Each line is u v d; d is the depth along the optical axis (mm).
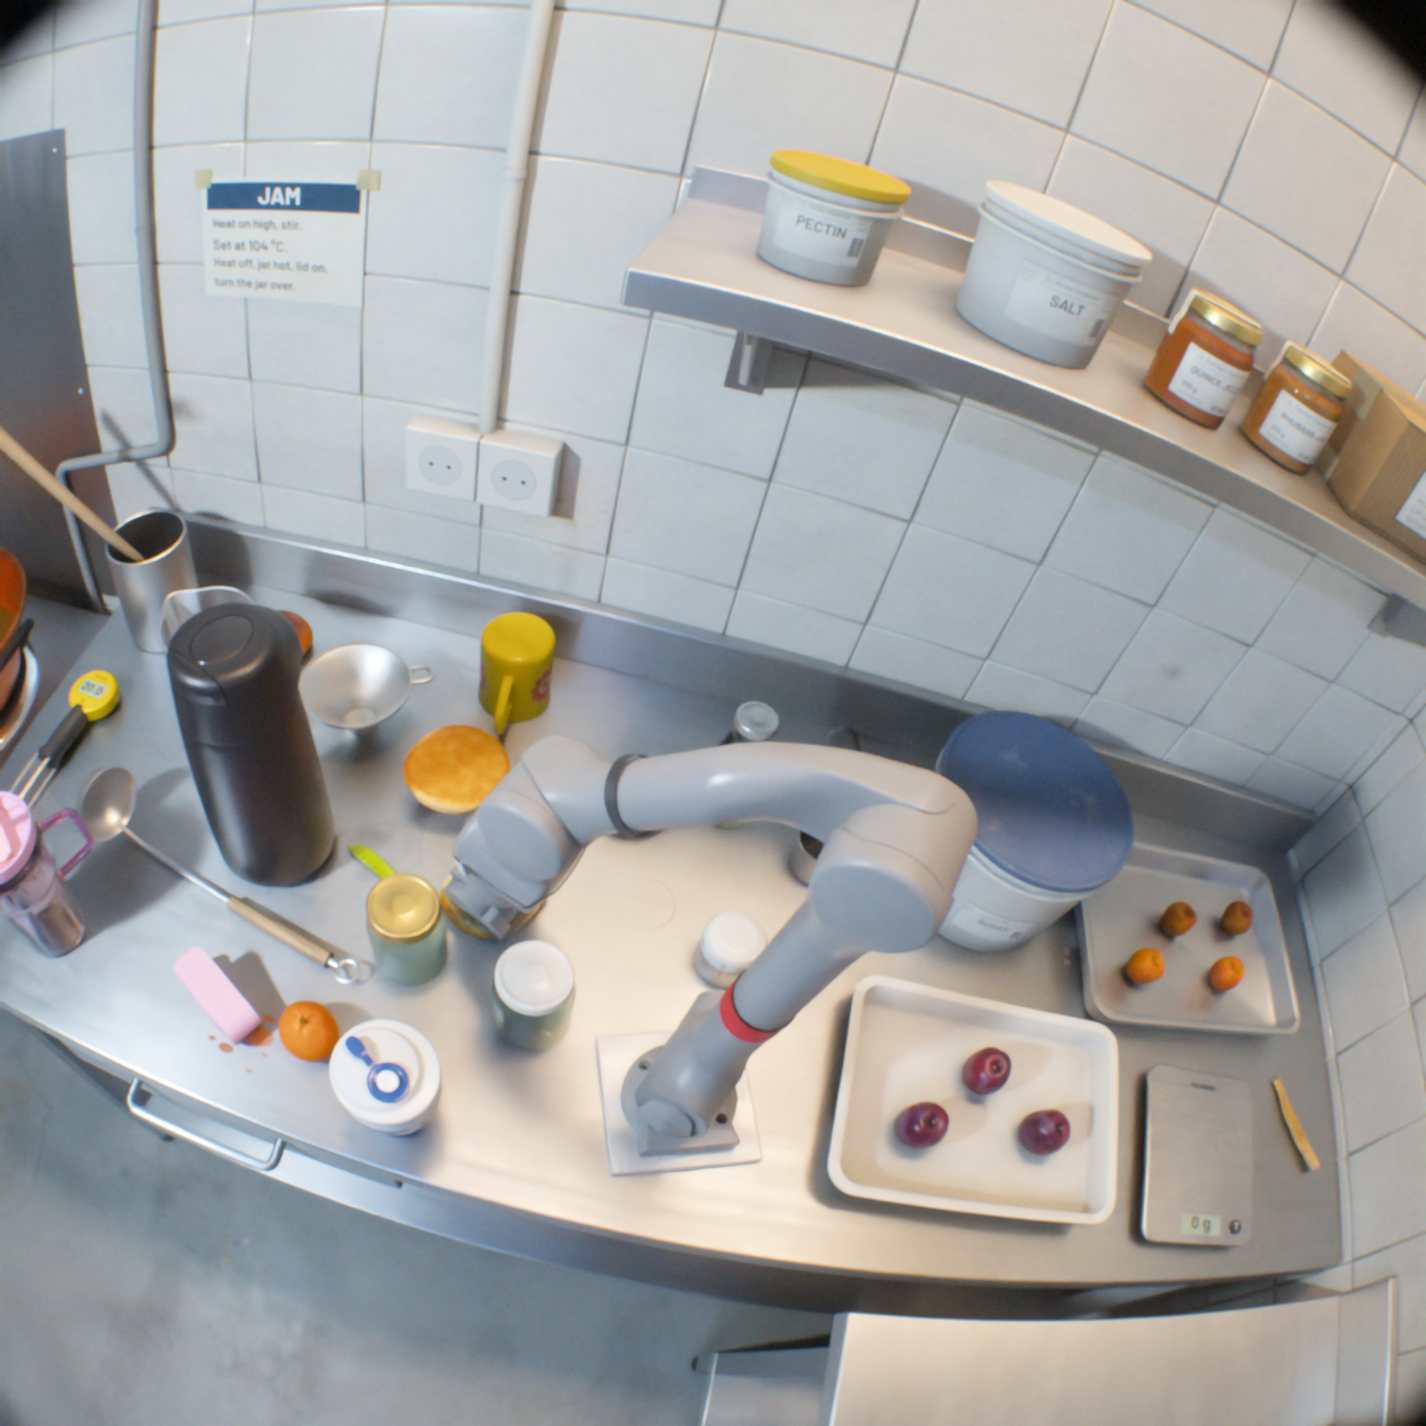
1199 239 603
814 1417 1105
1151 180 575
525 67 579
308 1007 724
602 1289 1368
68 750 876
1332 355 639
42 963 713
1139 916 1029
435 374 859
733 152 643
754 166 650
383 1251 1326
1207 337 533
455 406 887
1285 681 954
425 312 802
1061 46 502
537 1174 720
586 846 537
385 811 927
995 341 574
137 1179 1272
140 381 887
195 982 708
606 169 669
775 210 549
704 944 849
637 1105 690
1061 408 545
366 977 805
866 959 928
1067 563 907
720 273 546
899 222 658
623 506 958
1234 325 515
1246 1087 872
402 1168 695
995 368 536
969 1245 736
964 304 586
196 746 668
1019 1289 1290
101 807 811
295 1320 1196
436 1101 653
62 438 960
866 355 547
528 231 725
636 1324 1334
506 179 667
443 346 832
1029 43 508
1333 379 517
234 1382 1081
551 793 517
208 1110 777
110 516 1063
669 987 866
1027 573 929
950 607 985
